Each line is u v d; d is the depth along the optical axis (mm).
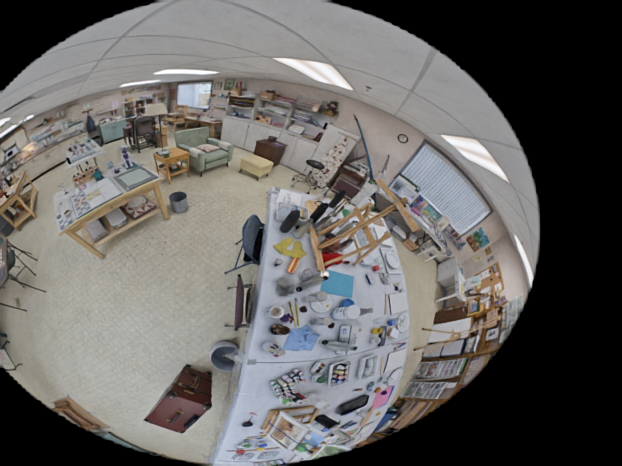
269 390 512
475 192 970
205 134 2748
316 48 292
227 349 1189
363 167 2395
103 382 533
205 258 1830
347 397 389
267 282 1031
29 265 1104
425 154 1551
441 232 1988
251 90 2655
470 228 1322
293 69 955
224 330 1331
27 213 1390
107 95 2384
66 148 2589
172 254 1794
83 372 517
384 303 976
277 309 891
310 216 1415
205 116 3948
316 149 2738
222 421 464
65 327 851
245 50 526
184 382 624
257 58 735
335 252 1242
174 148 2403
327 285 1059
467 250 1499
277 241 1260
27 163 1664
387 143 1958
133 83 2096
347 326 781
